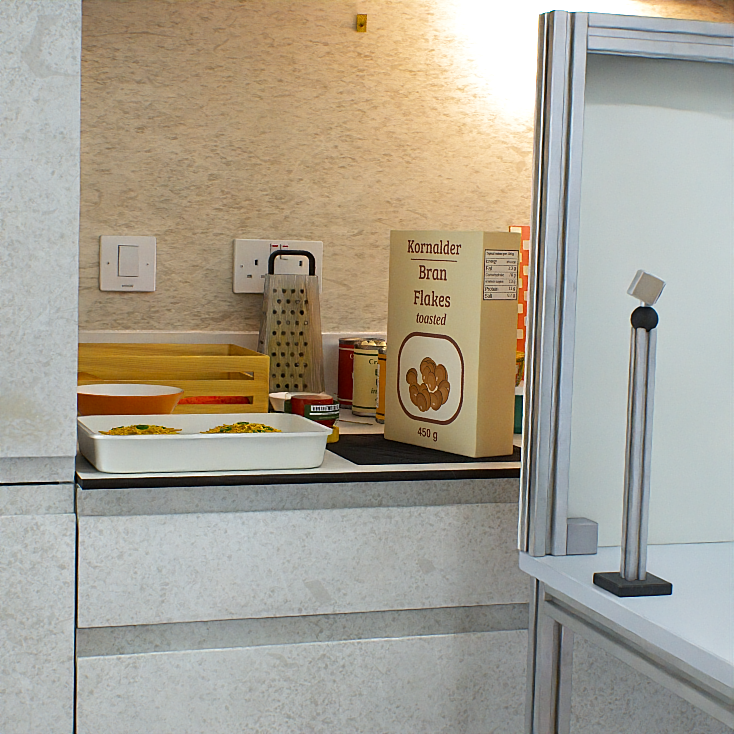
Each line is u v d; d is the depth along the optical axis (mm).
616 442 1694
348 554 1720
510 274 1821
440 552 1757
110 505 1640
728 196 1707
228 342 2313
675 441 1716
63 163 1574
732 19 2559
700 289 1707
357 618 1747
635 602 1440
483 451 1821
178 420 1813
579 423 1677
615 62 1649
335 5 2330
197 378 2263
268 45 2301
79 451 1789
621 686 1854
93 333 2244
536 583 1652
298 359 2239
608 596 1461
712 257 1708
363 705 1744
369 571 1730
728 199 1707
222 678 1684
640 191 1673
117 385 1950
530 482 1649
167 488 1659
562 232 1615
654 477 1712
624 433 1696
